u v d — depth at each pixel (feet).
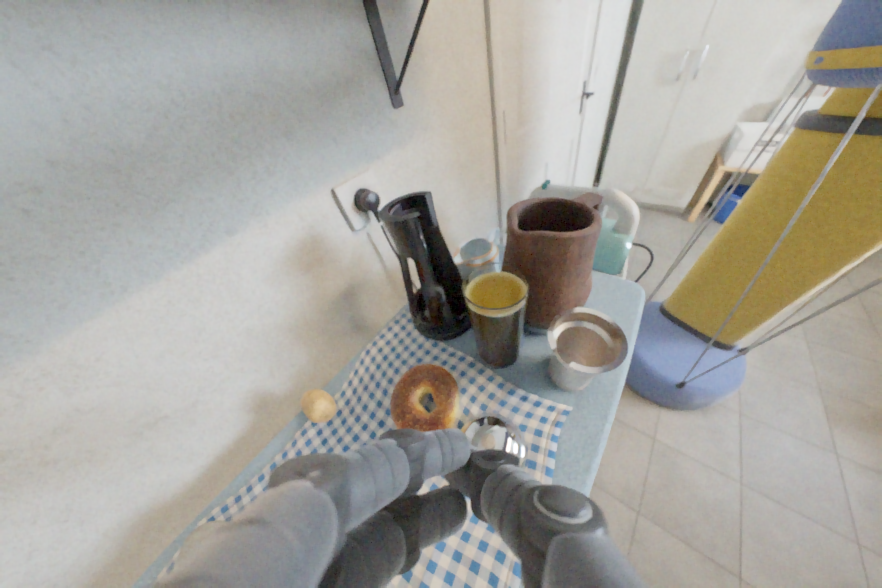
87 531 0.735
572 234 0.689
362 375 1.144
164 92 0.582
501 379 1.001
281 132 0.847
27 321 0.523
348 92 0.978
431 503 0.307
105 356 0.661
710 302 2.706
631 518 2.341
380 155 1.233
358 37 0.915
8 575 0.606
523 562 0.209
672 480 2.477
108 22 0.472
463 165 1.822
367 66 0.993
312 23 0.779
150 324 0.730
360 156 1.147
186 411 0.897
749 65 3.635
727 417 2.756
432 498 0.318
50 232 0.512
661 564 2.047
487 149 1.995
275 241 0.980
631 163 5.888
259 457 0.938
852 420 2.399
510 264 0.901
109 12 0.467
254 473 0.893
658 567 2.038
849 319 3.186
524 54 1.930
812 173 1.577
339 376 1.167
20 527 0.603
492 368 1.049
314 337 1.314
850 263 1.643
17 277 0.493
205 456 1.011
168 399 0.834
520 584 0.565
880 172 1.322
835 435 2.352
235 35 0.645
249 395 1.103
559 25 2.202
